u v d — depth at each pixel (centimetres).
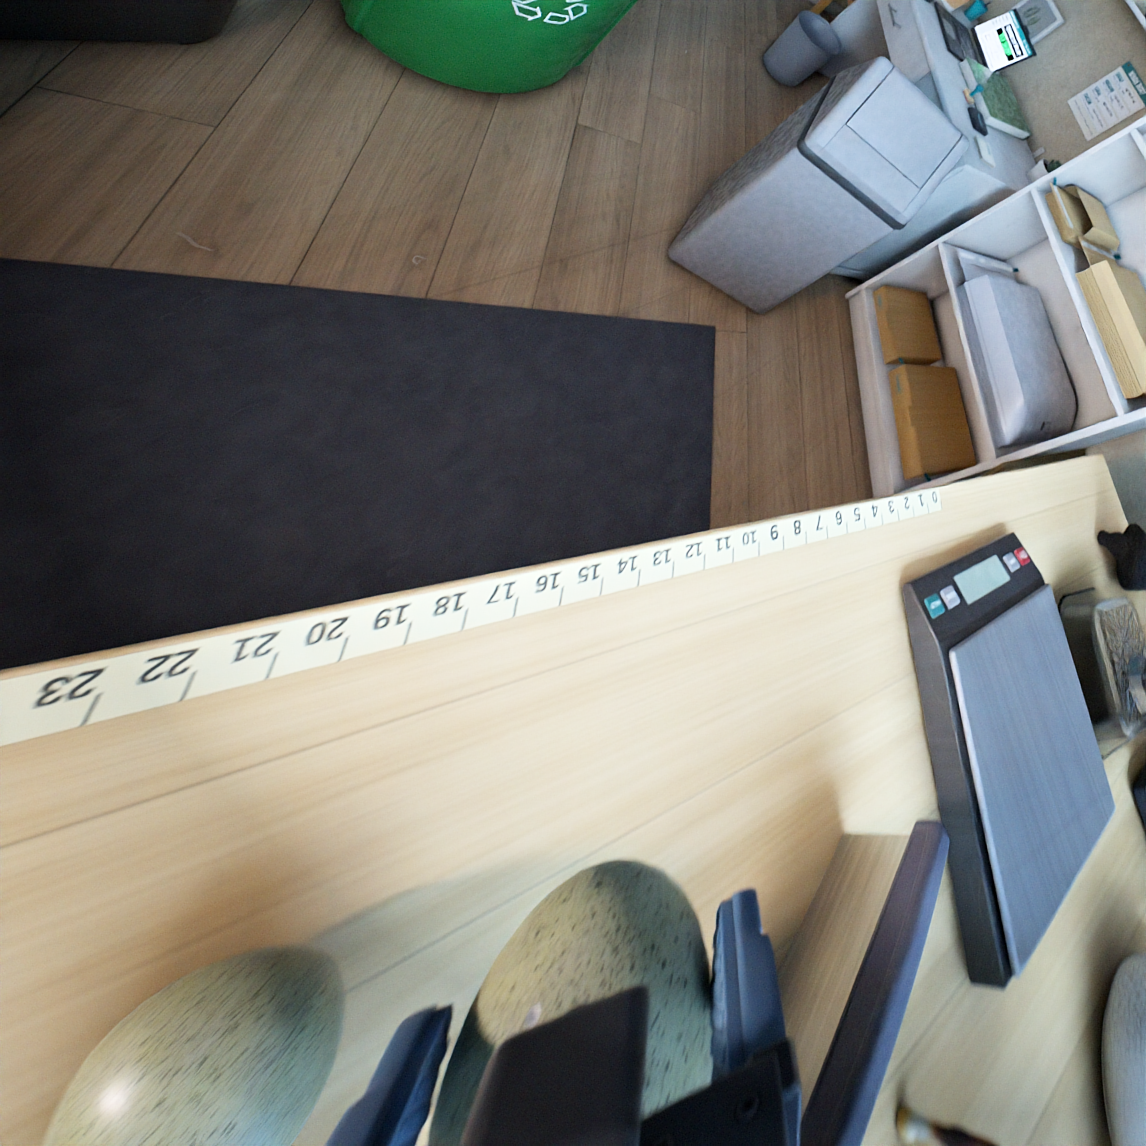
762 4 258.4
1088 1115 42.4
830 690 44.5
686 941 14.4
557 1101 8.5
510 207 125.6
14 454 66.9
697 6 219.3
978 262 178.2
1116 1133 41.3
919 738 47.9
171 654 24.6
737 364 148.2
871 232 138.1
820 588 48.3
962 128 169.3
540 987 12.8
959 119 171.5
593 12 127.4
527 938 13.7
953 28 215.6
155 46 95.5
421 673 29.6
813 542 50.0
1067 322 177.5
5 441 66.9
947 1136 32.7
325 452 85.5
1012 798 46.2
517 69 131.7
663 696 36.6
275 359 86.6
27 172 78.7
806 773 40.3
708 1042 13.8
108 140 85.9
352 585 80.7
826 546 50.8
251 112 100.5
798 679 43.2
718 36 219.4
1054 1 234.4
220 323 84.4
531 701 32.0
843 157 125.5
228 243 89.8
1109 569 82.8
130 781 22.6
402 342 99.0
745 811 36.6
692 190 168.1
